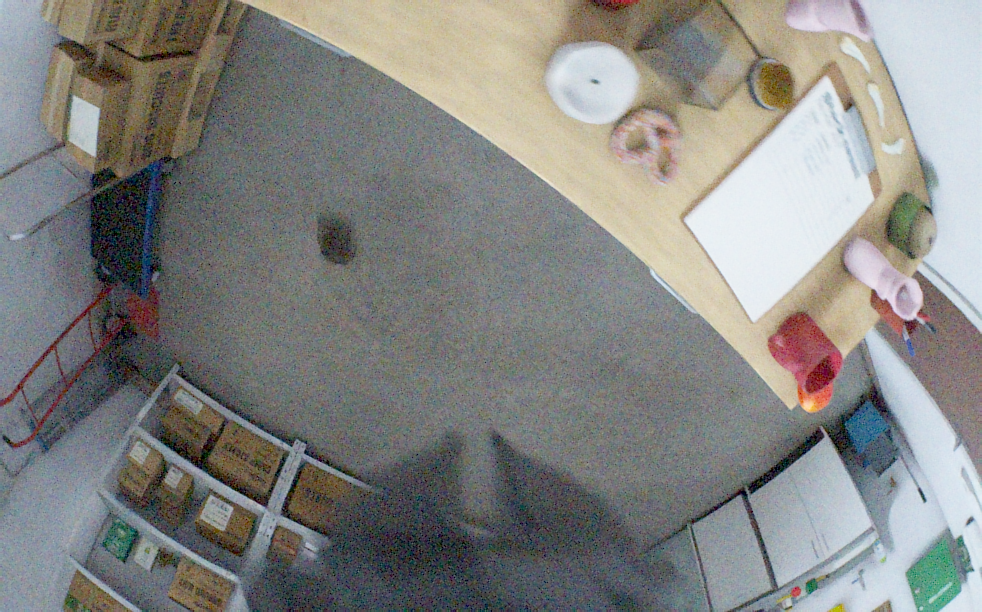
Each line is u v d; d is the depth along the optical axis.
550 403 1.780
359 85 1.065
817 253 0.406
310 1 0.286
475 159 1.199
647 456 2.012
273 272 1.449
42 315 0.977
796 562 1.553
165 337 1.691
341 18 0.300
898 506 1.322
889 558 1.175
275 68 1.013
